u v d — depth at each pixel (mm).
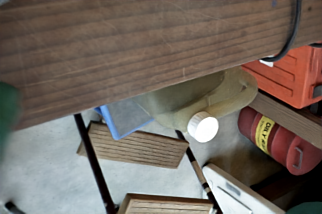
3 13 237
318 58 1307
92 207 1568
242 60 370
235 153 1945
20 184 1343
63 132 1353
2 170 1285
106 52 287
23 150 1297
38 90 270
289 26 387
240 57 366
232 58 361
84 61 280
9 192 1332
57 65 270
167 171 1725
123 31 287
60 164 1400
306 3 387
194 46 330
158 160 1316
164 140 1293
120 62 297
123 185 1613
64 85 279
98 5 268
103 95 300
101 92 298
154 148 1285
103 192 974
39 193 1401
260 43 374
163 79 326
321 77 1363
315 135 1385
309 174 2102
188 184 1841
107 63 291
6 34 243
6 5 236
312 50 1271
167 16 303
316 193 2156
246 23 353
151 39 304
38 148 1325
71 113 292
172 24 309
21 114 270
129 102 891
